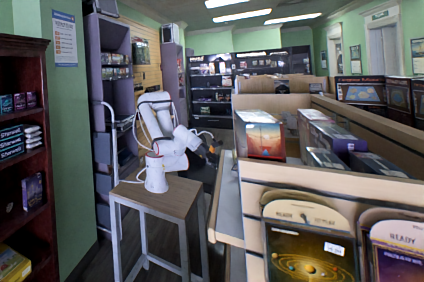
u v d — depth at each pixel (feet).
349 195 1.291
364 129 2.489
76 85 5.974
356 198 1.276
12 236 5.107
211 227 1.744
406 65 11.844
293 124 3.136
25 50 4.302
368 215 1.148
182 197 4.265
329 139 1.769
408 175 1.250
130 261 5.913
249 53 16.395
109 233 6.691
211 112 19.057
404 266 0.993
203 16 17.357
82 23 6.394
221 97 17.635
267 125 1.582
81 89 6.154
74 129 5.785
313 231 1.147
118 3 10.769
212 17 17.935
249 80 9.499
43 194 4.809
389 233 1.039
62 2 5.693
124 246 6.435
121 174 7.448
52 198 4.657
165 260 5.872
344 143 1.679
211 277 5.315
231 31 23.244
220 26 22.315
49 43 4.764
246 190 1.530
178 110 15.524
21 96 4.359
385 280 1.027
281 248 1.205
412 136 1.800
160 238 6.648
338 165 1.413
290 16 19.624
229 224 1.771
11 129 4.124
